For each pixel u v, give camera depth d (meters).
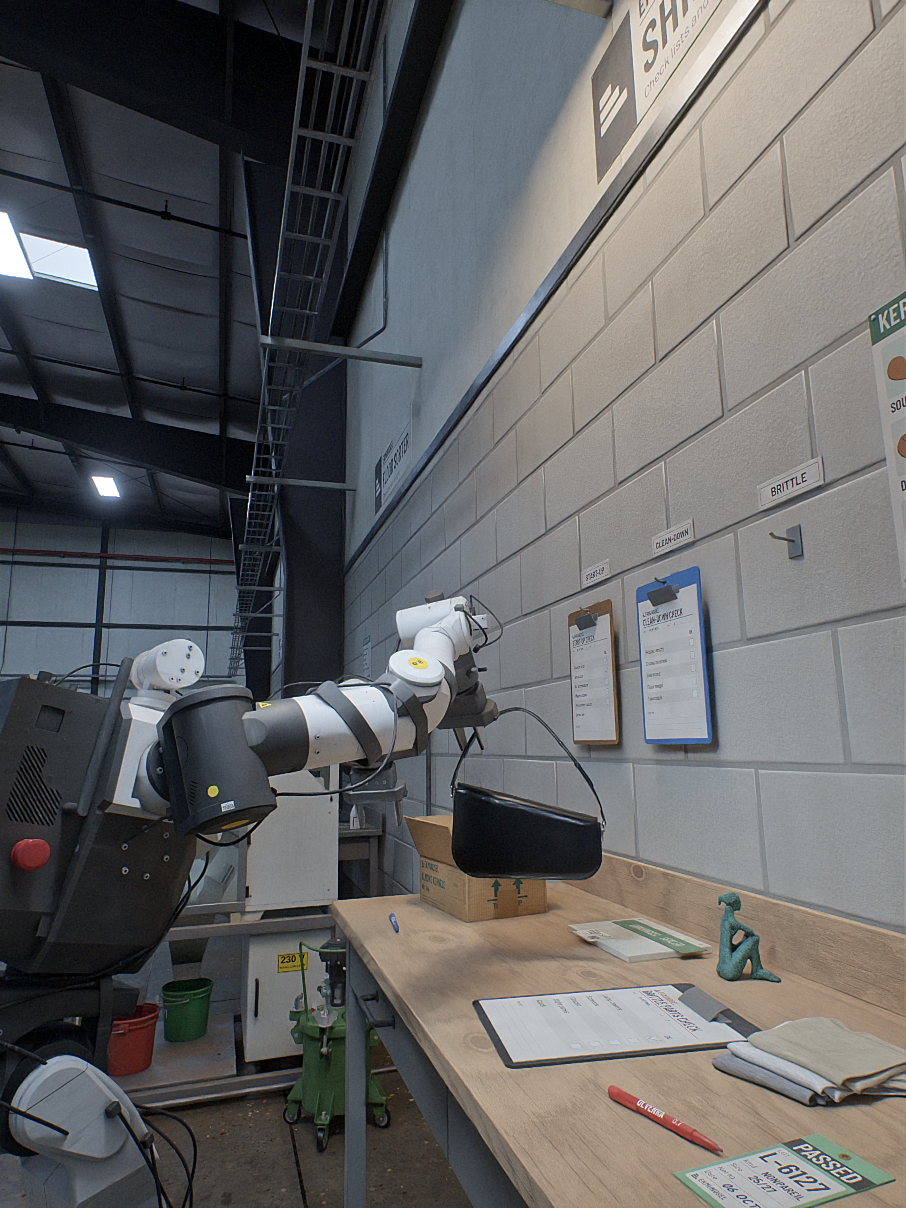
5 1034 0.809
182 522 19.939
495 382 2.637
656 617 1.548
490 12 2.845
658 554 1.594
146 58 6.179
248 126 6.350
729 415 1.391
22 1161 0.918
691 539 1.483
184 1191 2.275
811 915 1.131
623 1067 0.842
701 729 1.388
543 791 2.119
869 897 1.053
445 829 1.564
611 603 1.737
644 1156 0.662
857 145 1.123
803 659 1.190
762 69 1.336
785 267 1.263
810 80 1.222
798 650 1.201
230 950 4.963
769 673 1.262
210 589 20.837
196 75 6.288
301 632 5.729
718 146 1.451
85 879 0.846
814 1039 0.844
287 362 3.722
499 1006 1.032
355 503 5.453
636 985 1.122
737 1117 0.727
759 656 1.287
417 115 3.977
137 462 14.345
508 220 2.568
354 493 5.514
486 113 2.846
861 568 1.086
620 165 1.824
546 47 2.300
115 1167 0.864
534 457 2.272
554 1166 0.649
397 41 4.582
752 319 1.338
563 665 2.025
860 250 1.112
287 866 3.209
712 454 1.434
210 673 20.443
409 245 4.046
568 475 2.040
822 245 1.184
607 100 1.894
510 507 2.449
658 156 1.660
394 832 3.875
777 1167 0.638
